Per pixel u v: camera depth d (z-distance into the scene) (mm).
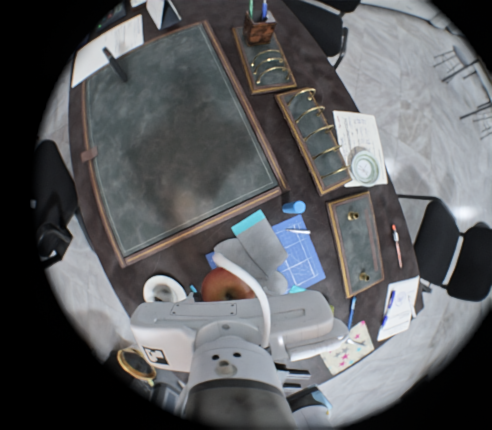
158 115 470
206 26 519
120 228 426
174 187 466
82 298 933
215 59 513
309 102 530
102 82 434
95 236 419
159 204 455
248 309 194
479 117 2088
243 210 496
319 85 585
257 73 530
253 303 206
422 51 1869
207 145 490
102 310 968
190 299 230
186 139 481
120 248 421
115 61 353
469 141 1880
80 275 957
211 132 494
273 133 542
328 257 541
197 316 177
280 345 152
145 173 453
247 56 530
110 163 433
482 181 1896
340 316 534
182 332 137
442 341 1559
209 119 496
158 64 478
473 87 2203
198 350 118
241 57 535
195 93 494
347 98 601
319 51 603
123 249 423
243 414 58
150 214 448
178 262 465
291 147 548
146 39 488
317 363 506
